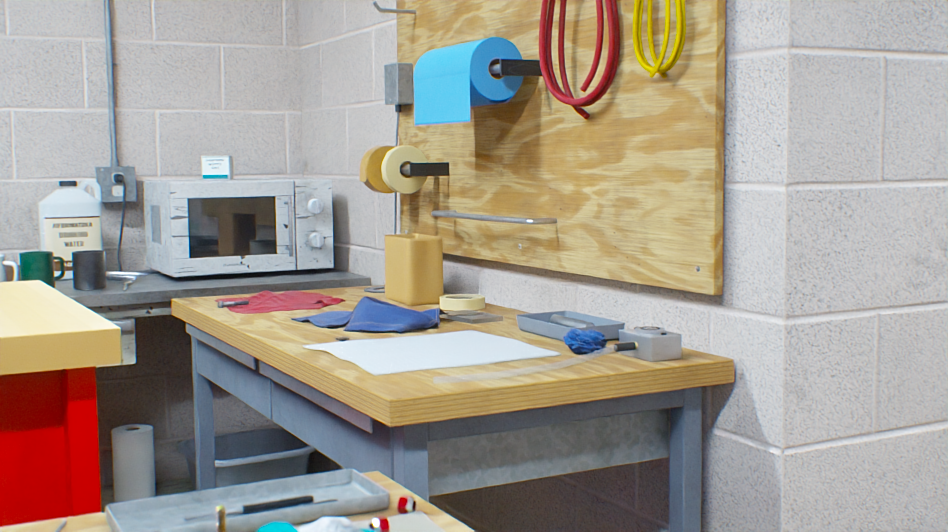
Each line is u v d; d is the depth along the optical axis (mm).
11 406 1743
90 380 1755
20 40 3207
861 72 1741
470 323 2216
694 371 1763
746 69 1752
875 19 1745
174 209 3021
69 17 3262
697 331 1894
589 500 2223
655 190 1928
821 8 1692
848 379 1783
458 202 2591
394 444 1606
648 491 2044
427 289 2507
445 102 2295
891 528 1856
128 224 3387
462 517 2731
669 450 1982
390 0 2938
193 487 3273
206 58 3455
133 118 3369
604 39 2037
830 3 1700
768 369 1746
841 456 1789
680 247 1876
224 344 2299
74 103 3288
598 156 2075
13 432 1748
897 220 1804
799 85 1684
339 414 1724
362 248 3216
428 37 2683
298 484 1372
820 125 1711
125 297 2805
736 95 1776
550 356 1840
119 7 3324
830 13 1701
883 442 1830
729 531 1850
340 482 1397
